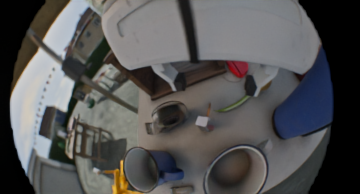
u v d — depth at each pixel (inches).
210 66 9.07
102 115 79.20
